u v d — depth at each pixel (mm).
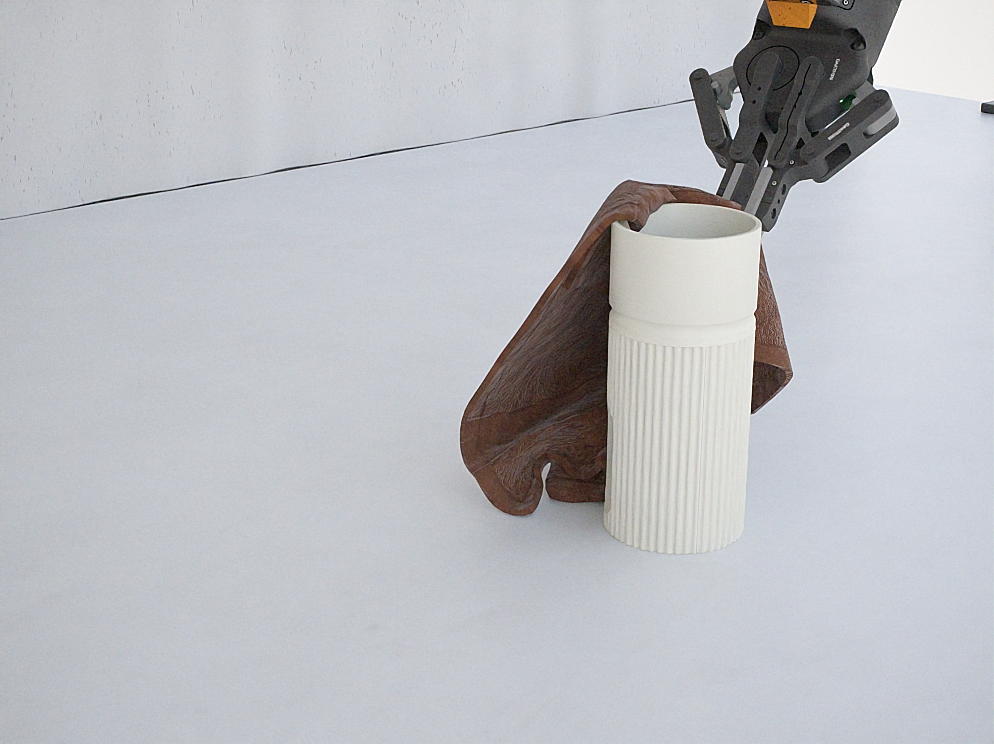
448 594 887
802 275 1460
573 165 1871
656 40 2182
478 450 991
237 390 1181
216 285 1424
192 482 1027
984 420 1132
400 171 1839
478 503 999
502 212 1668
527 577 907
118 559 925
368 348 1269
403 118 1941
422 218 1643
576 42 2095
